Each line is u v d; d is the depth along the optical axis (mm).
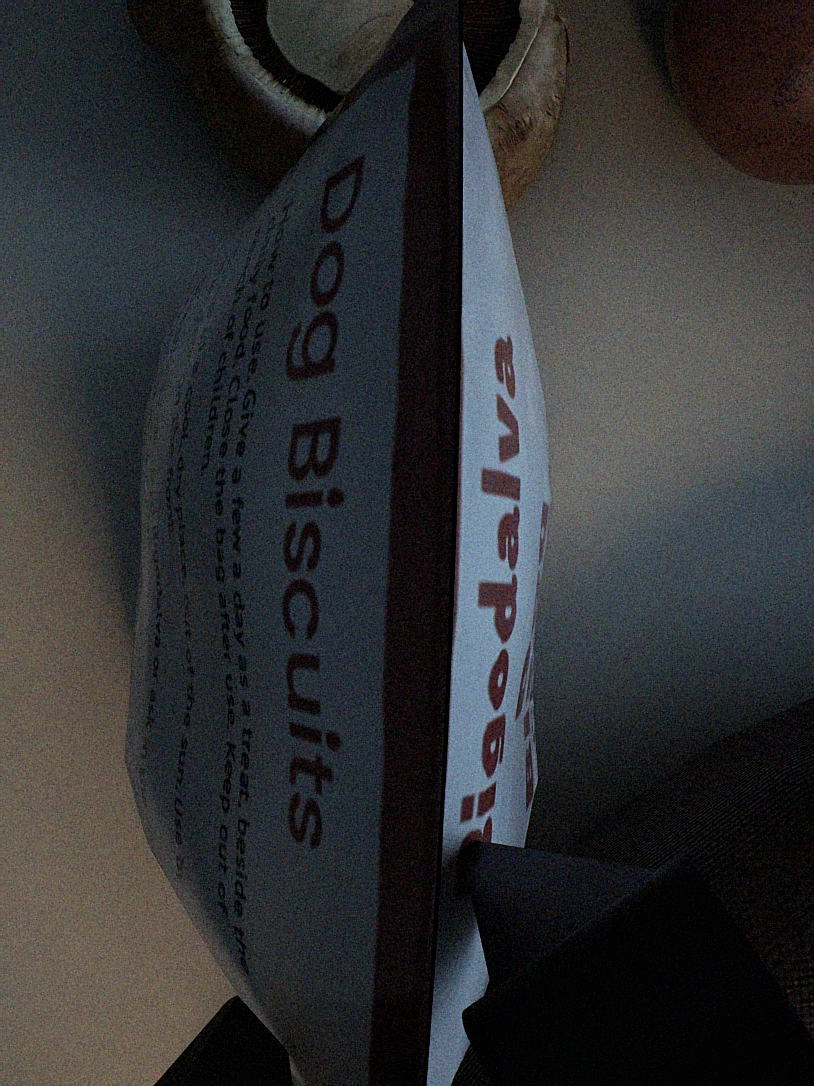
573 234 341
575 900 127
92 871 347
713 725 346
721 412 343
